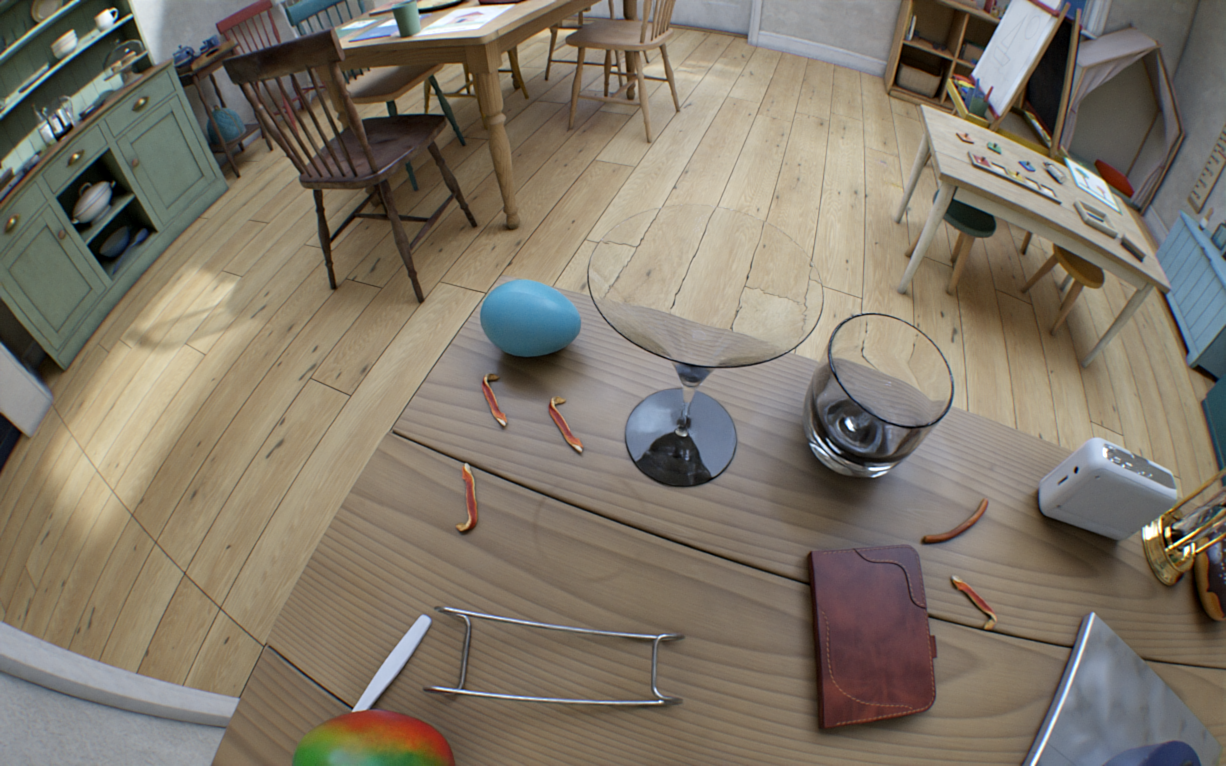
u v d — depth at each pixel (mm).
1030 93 1459
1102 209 1108
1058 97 1192
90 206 1466
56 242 1297
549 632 287
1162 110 1635
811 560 296
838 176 1956
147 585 1000
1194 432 1142
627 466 351
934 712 239
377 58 1298
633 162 1999
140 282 1813
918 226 1765
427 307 1545
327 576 305
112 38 1301
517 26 1157
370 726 199
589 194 1864
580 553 316
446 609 271
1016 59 1210
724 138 2128
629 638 284
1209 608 206
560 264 1632
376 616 291
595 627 289
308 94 2753
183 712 363
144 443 1275
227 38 1953
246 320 1572
